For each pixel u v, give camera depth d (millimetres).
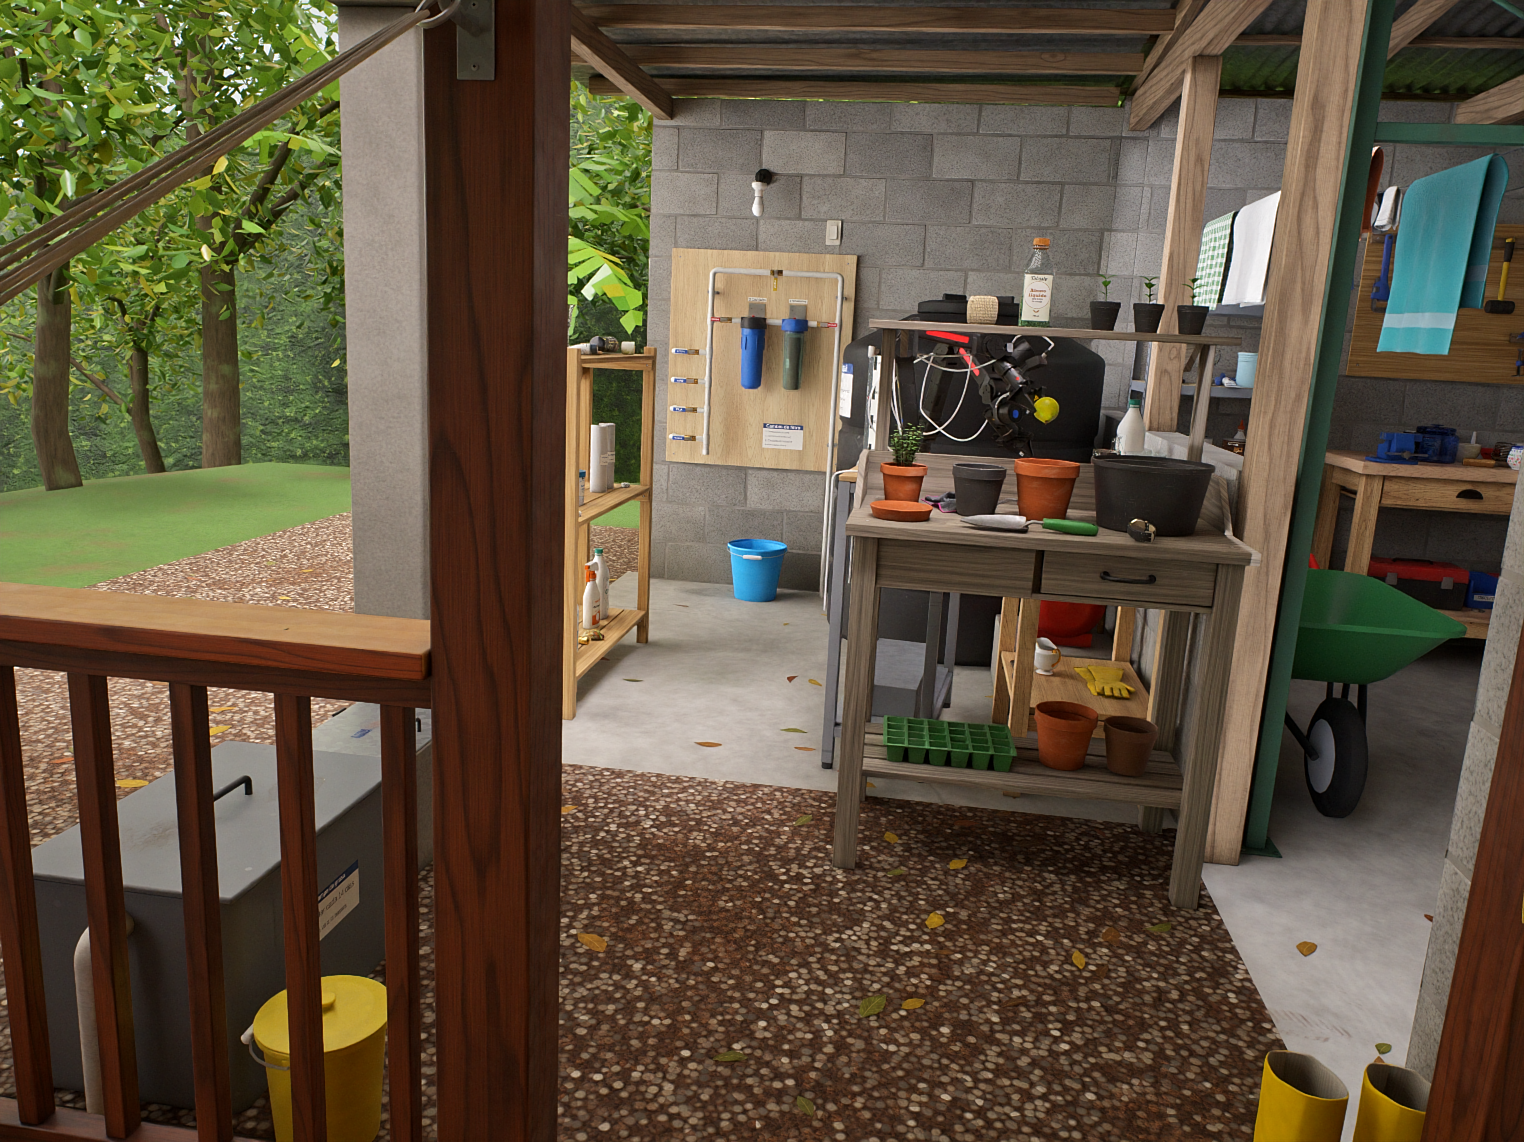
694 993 2162
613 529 7076
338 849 2004
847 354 4620
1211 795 2530
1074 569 2485
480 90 1114
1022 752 2875
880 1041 2043
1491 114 4453
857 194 5211
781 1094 1887
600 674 4114
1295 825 3087
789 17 3936
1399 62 4723
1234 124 4912
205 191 7139
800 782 3211
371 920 2154
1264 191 4948
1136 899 2623
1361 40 2414
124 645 1292
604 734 3510
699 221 5344
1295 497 2746
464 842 1287
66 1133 1514
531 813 1275
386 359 2641
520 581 1212
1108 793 2636
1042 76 4942
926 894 2596
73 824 2728
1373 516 4622
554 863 1376
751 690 4018
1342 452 4968
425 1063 1919
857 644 2585
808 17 3927
